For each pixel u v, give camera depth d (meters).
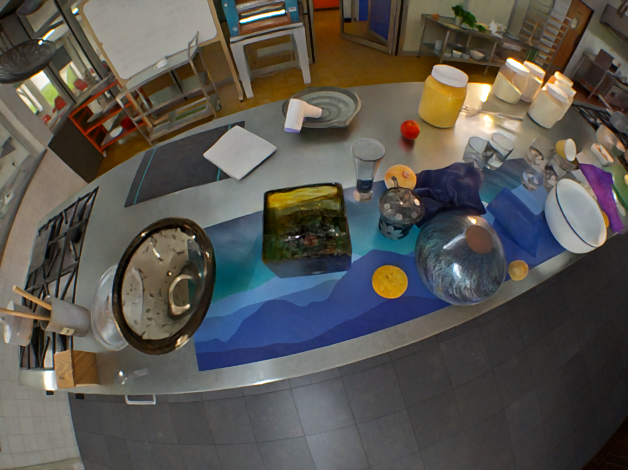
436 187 0.533
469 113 0.761
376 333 0.466
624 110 3.274
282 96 2.288
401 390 1.169
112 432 0.958
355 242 0.548
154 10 1.027
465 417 1.068
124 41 1.124
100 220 0.621
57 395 0.889
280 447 1.043
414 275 0.512
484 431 1.014
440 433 1.043
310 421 1.112
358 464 0.995
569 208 0.546
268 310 0.490
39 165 1.099
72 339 0.441
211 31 1.497
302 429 1.092
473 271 0.411
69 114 1.381
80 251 0.570
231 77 2.490
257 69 2.521
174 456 0.960
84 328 0.443
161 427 1.040
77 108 1.448
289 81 2.439
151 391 0.406
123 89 1.335
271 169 0.649
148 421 1.046
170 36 1.349
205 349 0.455
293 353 0.453
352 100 0.715
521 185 0.614
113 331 0.456
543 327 1.239
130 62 1.354
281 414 1.128
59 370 0.314
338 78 2.421
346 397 1.167
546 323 1.247
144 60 1.424
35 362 0.405
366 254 0.535
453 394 1.135
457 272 0.421
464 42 2.575
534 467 0.828
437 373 1.194
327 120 0.708
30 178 0.988
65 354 0.336
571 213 0.543
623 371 0.958
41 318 0.321
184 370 0.434
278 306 0.493
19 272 0.849
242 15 1.527
